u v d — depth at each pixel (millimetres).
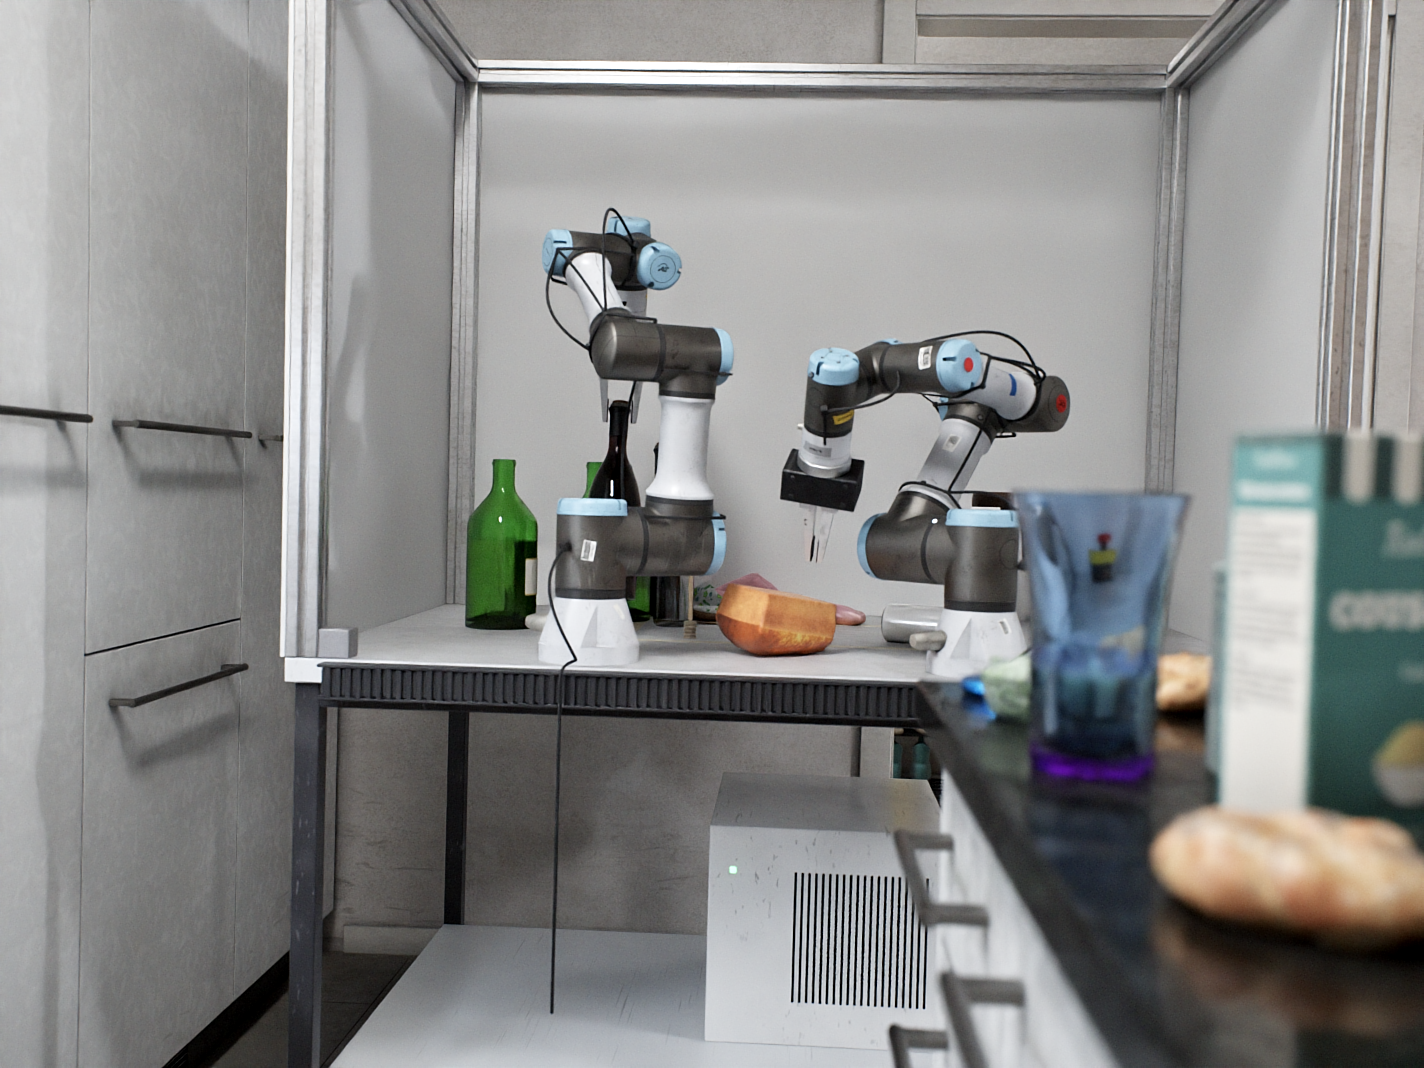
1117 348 2534
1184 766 735
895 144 2545
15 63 1743
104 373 1982
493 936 2534
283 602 1764
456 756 2588
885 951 2063
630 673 1721
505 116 2584
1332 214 1687
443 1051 2022
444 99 2472
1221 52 2273
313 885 1784
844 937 2065
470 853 3104
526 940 2517
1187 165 2472
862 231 2554
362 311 2040
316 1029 1807
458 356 2564
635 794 3079
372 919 3121
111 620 2023
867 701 1699
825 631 1933
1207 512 2287
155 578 2158
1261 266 2061
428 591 2456
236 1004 2672
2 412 1661
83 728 1958
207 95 2300
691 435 1820
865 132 2547
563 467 2600
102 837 2018
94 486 1962
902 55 2982
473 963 2391
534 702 1722
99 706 1996
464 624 2224
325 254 1754
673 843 3078
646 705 1712
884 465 2565
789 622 1892
